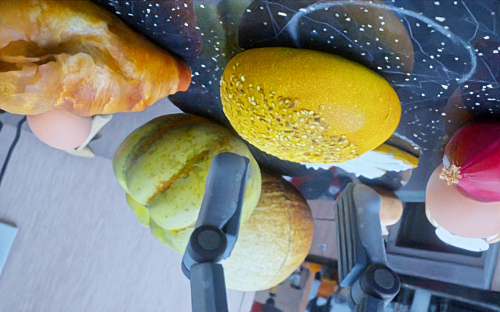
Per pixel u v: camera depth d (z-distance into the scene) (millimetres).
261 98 191
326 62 183
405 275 1881
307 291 2685
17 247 694
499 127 199
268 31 192
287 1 167
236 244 400
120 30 210
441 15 150
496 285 1541
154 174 297
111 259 741
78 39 198
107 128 497
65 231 719
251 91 193
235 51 220
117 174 312
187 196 297
